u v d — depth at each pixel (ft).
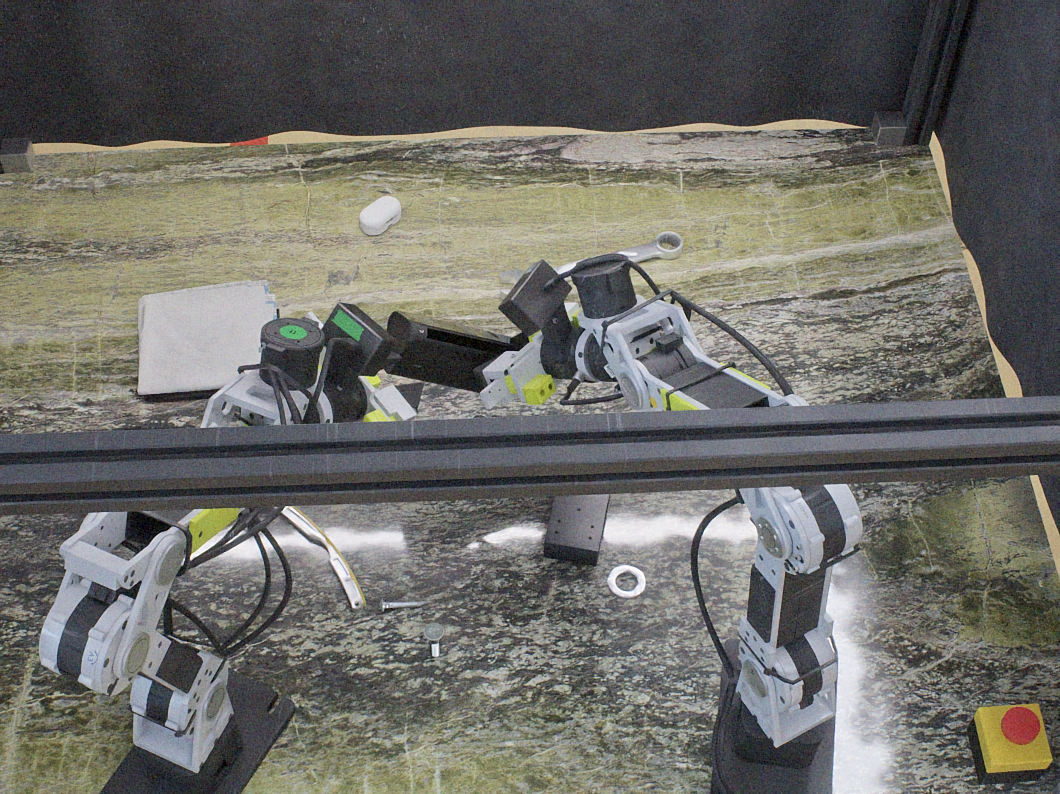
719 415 3.389
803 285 6.791
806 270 6.845
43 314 6.637
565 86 7.177
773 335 6.616
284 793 5.332
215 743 5.178
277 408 4.862
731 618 5.780
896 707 5.560
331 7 6.725
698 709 5.551
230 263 6.827
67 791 5.316
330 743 5.451
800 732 5.205
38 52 6.837
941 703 5.570
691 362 5.058
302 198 7.074
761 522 4.565
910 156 7.299
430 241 6.920
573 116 7.319
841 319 6.676
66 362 6.478
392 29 6.831
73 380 6.420
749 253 6.902
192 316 6.584
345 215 7.011
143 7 6.663
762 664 4.997
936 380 6.479
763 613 4.856
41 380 6.418
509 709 5.543
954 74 7.067
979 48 6.681
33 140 7.263
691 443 3.342
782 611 4.838
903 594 5.848
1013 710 5.270
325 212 7.021
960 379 6.484
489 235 6.947
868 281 6.812
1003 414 3.403
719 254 6.896
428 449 3.360
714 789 5.327
